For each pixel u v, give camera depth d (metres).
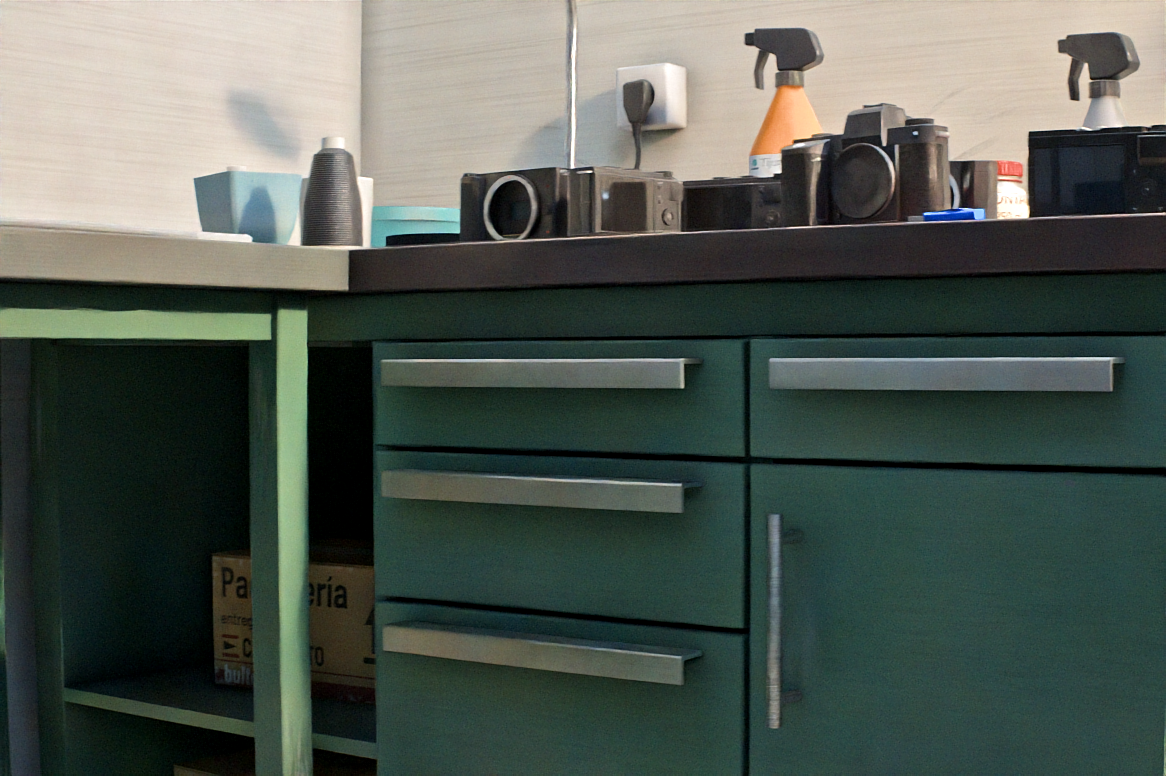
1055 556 1.324
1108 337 1.300
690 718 1.504
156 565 2.114
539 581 1.591
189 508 2.158
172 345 2.262
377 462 1.696
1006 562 1.347
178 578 2.143
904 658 1.395
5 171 2.041
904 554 1.395
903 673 1.395
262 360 1.675
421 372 1.621
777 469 1.458
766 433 1.462
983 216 1.403
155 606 2.111
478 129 2.433
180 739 2.141
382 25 2.529
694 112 2.241
